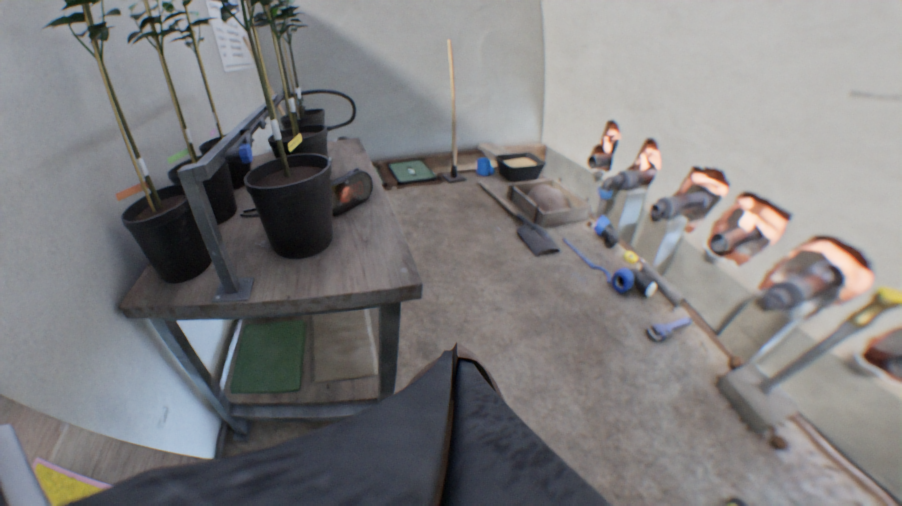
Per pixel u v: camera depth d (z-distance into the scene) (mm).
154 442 604
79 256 516
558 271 1157
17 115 384
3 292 342
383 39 2302
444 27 2148
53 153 469
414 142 2758
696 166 741
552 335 907
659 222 962
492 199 1856
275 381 907
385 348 592
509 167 1917
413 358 1062
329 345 987
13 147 379
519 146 2535
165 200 632
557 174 2309
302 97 1227
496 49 2145
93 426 450
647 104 1028
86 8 385
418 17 2145
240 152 447
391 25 2225
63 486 162
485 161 2199
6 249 358
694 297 772
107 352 542
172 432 683
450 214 1833
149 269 685
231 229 766
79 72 531
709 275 674
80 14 371
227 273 516
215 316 547
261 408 856
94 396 477
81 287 509
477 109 2481
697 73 588
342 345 973
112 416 506
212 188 750
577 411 623
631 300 825
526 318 1025
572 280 1077
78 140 535
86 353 487
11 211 374
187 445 730
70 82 507
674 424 367
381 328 560
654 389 497
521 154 2065
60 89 481
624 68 1140
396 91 2530
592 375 690
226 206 799
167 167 885
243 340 1092
